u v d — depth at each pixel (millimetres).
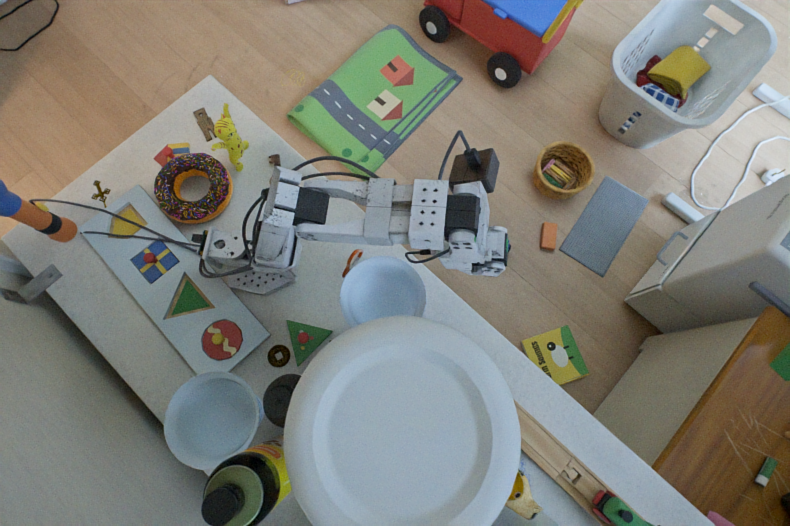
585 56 1447
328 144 1314
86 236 594
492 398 272
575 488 515
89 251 598
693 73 1318
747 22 1220
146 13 1470
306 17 1475
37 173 1305
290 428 269
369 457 267
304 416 268
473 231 349
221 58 1426
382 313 536
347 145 1314
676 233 1140
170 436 447
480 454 267
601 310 1215
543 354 1162
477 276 1237
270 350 563
